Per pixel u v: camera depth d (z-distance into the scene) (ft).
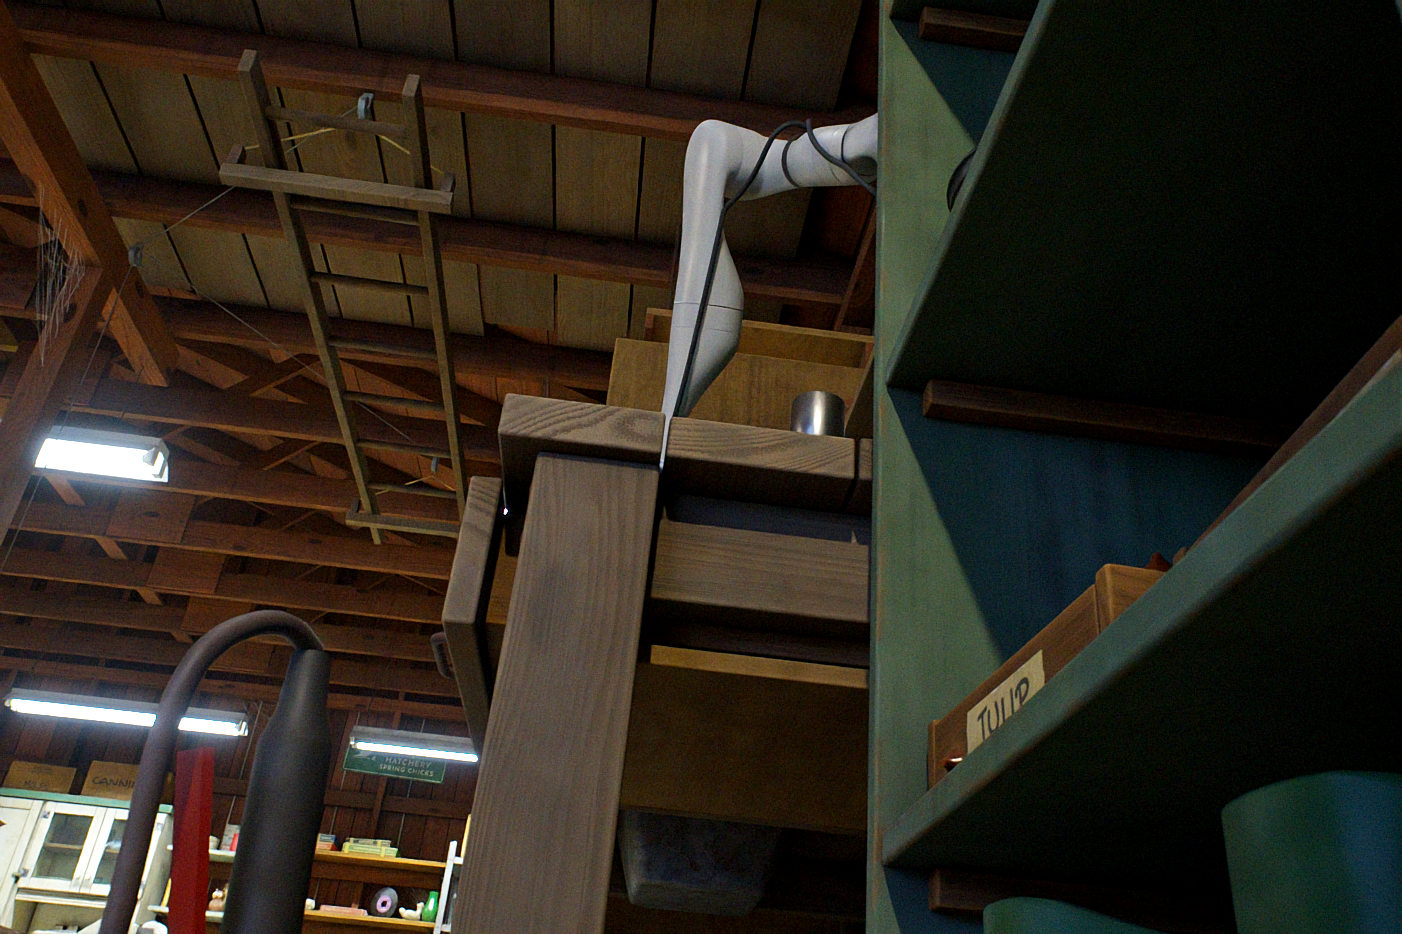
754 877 5.499
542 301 12.678
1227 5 1.720
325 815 22.955
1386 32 1.738
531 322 13.028
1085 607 1.604
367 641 21.689
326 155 10.993
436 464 14.712
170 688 1.269
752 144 4.952
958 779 1.713
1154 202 2.080
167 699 1.262
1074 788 1.585
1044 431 2.635
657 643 2.853
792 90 9.858
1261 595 1.023
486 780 2.377
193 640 23.353
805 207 11.074
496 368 13.124
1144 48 1.798
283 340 13.013
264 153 8.954
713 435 2.795
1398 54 1.770
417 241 11.388
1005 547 2.476
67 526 17.981
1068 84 1.869
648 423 2.782
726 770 3.558
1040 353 2.492
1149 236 2.156
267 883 1.318
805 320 12.958
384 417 14.946
